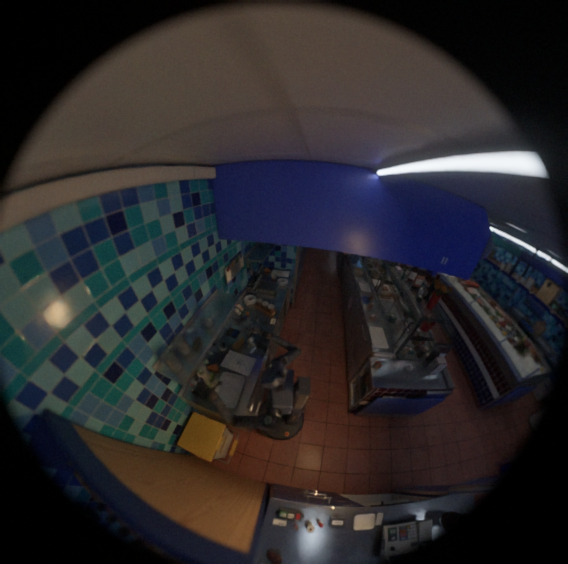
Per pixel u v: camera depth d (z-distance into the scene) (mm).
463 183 431
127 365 689
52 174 200
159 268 884
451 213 820
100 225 476
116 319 628
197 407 1240
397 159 499
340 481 1092
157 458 635
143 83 93
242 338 1640
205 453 975
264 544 354
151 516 155
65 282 367
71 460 152
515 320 1784
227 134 414
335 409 1820
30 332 228
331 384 2122
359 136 363
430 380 1221
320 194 1070
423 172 557
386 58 65
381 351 1507
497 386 1094
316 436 1553
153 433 817
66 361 361
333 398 1948
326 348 2646
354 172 916
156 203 747
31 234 209
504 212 477
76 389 383
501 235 2232
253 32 55
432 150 278
